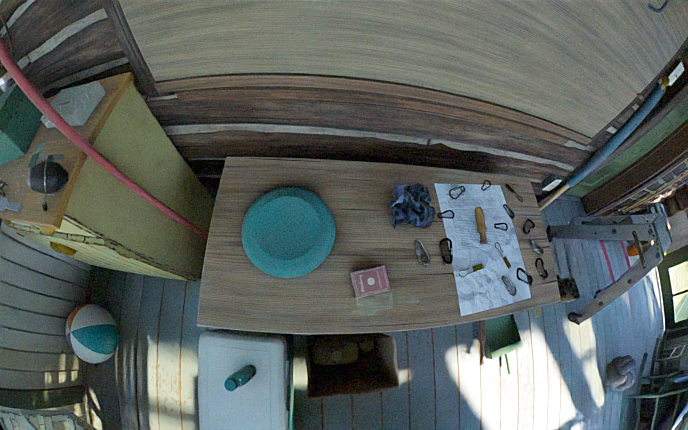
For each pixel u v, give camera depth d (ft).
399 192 2.176
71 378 1.855
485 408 3.054
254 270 1.907
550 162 3.340
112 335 2.368
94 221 1.288
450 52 1.554
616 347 3.627
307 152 2.999
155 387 2.536
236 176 2.240
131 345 2.715
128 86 1.495
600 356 3.522
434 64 1.669
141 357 2.682
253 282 1.865
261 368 2.128
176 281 3.324
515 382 3.272
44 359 1.403
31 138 0.994
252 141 2.774
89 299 2.796
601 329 3.829
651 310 4.224
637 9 0.647
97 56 1.292
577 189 4.990
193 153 2.802
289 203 2.094
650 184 3.326
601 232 3.245
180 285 3.312
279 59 1.615
